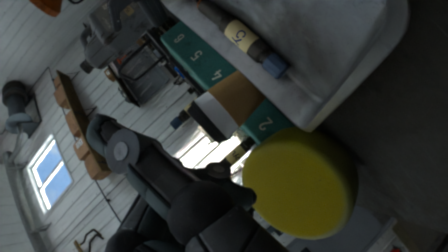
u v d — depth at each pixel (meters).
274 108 0.327
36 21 2.756
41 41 3.127
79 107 3.097
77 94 3.332
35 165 3.262
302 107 0.190
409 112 0.099
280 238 2.380
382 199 0.213
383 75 0.101
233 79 0.240
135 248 0.060
